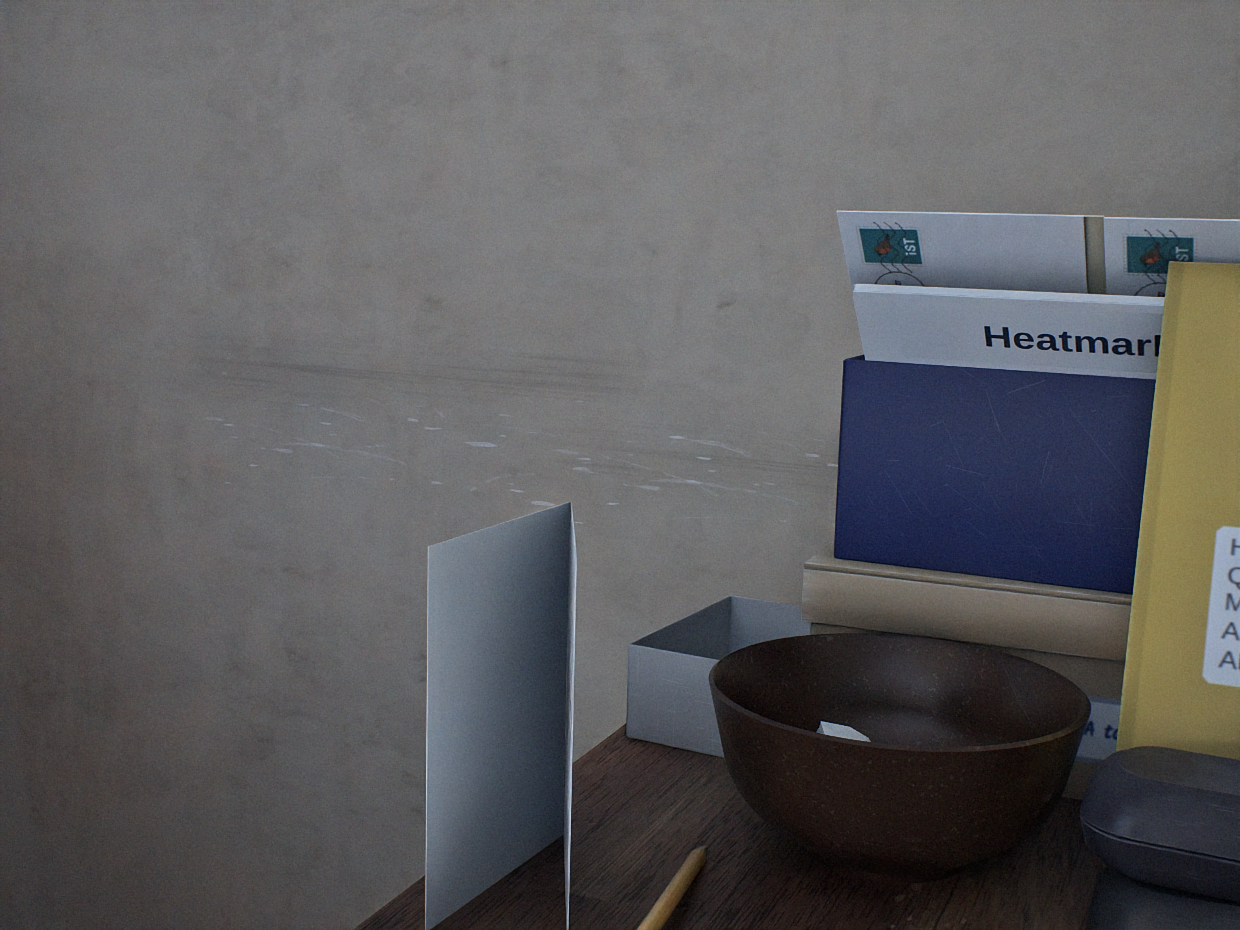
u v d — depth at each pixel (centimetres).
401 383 109.8
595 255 102.6
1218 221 62.8
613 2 99.6
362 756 115.6
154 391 118.7
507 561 59.5
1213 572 60.0
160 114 114.9
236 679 119.4
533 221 104.0
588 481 105.0
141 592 121.9
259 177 112.2
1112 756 55.9
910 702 71.6
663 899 56.3
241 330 114.7
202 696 120.9
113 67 116.0
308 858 119.0
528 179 103.7
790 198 96.8
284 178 111.4
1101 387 69.2
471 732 58.3
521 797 62.3
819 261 96.6
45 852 129.9
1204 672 59.2
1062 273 67.8
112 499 121.8
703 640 85.6
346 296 110.7
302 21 109.0
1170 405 62.8
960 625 72.2
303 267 111.8
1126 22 87.6
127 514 121.4
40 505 124.9
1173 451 62.1
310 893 119.4
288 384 113.7
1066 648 70.4
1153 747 56.5
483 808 59.7
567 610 64.4
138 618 122.4
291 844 119.4
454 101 105.1
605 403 103.7
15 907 132.2
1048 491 70.8
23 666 128.0
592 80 100.9
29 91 119.5
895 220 68.7
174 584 120.5
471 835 59.0
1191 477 61.3
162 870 125.0
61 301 121.1
